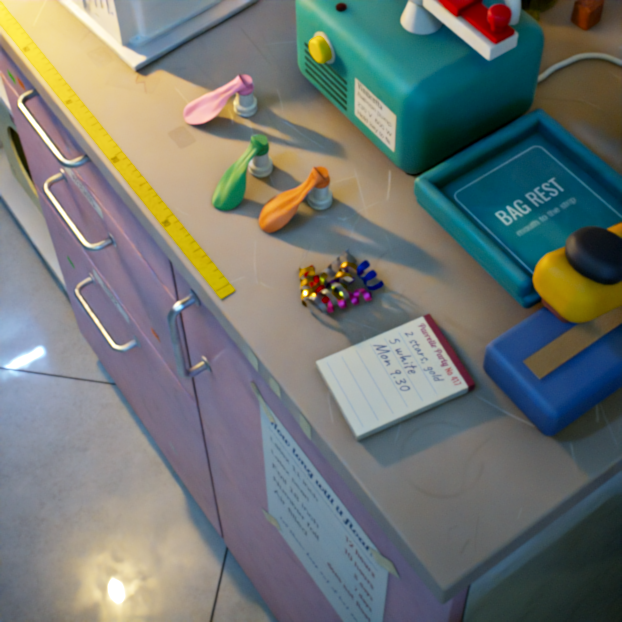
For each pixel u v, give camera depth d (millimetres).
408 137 1074
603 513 1060
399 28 1089
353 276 1060
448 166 1061
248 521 1500
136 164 1158
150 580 1796
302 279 1059
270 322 1030
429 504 913
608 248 857
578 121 1178
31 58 1263
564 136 1080
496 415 963
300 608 1475
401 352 995
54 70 1250
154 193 1131
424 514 908
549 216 1038
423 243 1082
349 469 936
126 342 1653
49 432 1969
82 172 1376
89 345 2081
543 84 1214
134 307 1486
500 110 1123
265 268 1069
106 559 1820
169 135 1183
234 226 1102
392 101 1059
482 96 1087
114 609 1768
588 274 849
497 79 1083
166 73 1242
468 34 1008
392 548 1010
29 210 2151
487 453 940
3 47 1318
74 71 1249
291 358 1005
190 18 1286
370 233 1092
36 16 1310
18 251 2225
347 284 1054
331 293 1018
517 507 909
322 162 1152
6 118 1990
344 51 1096
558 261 863
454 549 889
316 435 966
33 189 2100
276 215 1090
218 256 1080
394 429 957
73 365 2054
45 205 1698
